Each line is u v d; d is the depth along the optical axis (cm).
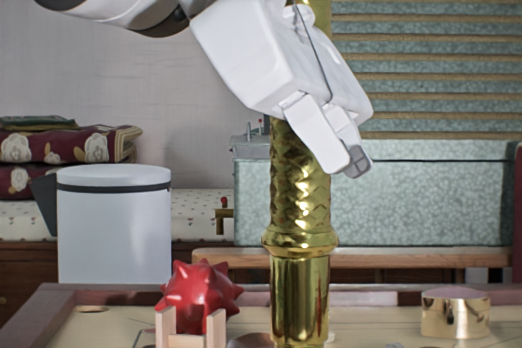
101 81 436.6
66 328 141.7
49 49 435.6
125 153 398.1
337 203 225.7
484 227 226.0
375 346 133.5
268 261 215.5
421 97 224.6
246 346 132.4
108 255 325.3
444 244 226.4
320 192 102.9
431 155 224.7
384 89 223.7
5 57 435.9
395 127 224.4
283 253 102.8
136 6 93.1
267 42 75.8
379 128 224.3
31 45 435.5
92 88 436.8
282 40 79.0
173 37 434.9
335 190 225.5
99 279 326.0
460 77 224.2
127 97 437.0
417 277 364.9
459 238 226.2
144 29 99.0
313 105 80.7
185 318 135.1
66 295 151.0
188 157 438.9
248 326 143.5
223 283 136.2
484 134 225.1
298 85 77.6
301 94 81.3
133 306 154.4
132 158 427.1
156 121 437.8
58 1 89.3
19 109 437.7
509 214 225.7
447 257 215.2
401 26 222.9
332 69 88.0
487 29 222.7
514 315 148.4
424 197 225.5
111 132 390.2
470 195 225.4
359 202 225.7
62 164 403.2
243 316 148.9
